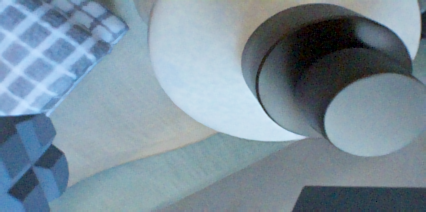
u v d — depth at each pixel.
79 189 0.330
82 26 0.217
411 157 0.510
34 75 0.206
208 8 0.122
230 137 0.299
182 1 0.125
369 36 0.103
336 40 0.103
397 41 0.105
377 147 0.091
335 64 0.091
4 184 0.078
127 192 0.328
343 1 0.118
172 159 0.311
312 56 0.104
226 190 0.686
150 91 0.287
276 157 0.683
